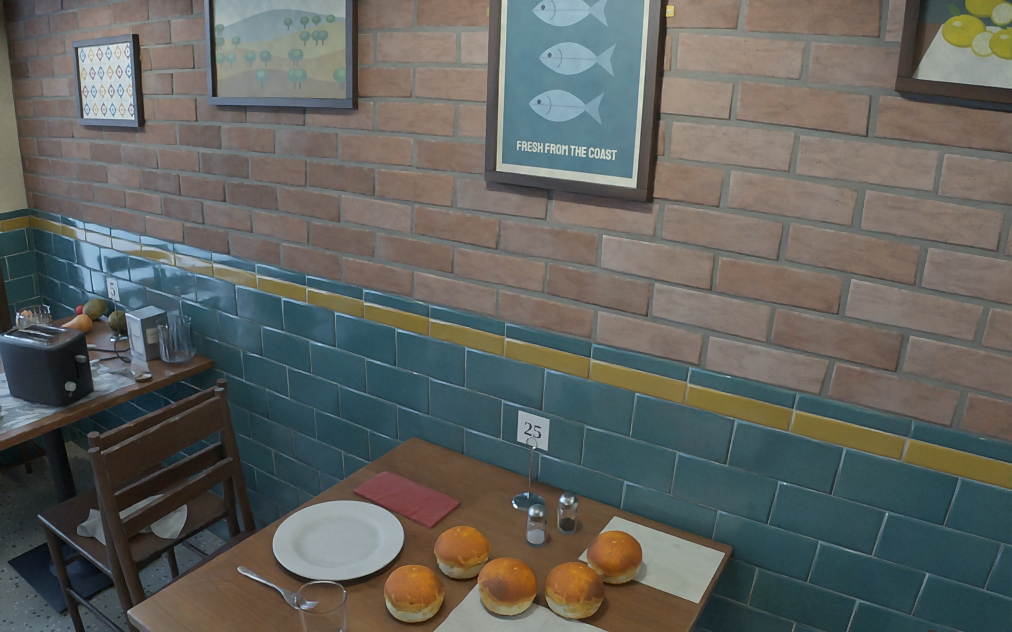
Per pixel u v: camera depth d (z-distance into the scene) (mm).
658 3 1127
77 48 2134
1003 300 979
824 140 1067
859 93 1019
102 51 2058
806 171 1096
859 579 1221
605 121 1251
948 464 1085
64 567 1843
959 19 903
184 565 2300
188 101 1888
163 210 2098
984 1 879
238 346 2052
